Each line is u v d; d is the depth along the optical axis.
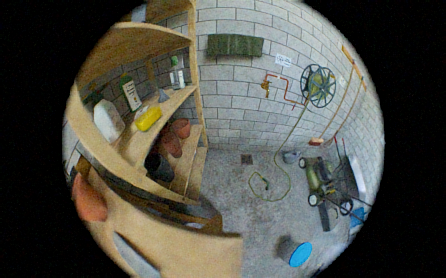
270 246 0.447
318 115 0.672
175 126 0.695
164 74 0.524
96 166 0.142
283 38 0.255
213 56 0.453
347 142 0.644
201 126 0.839
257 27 0.241
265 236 0.543
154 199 0.627
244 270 0.267
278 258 0.303
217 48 0.367
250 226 0.641
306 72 0.401
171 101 0.384
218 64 0.501
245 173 1.038
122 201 0.094
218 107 0.786
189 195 0.743
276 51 0.359
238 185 0.944
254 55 0.381
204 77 0.580
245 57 0.445
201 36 0.324
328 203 0.424
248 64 0.484
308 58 0.298
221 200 0.835
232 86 0.631
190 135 0.761
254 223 0.659
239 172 1.047
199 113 0.763
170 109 0.327
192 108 0.799
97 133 0.053
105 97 0.165
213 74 0.562
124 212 0.079
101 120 0.123
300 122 0.802
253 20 0.197
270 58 0.415
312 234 0.366
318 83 0.331
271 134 0.990
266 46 0.349
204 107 0.790
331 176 0.554
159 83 0.579
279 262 0.254
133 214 0.086
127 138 0.220
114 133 0.197
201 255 0.065
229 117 0.863
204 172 1.041
